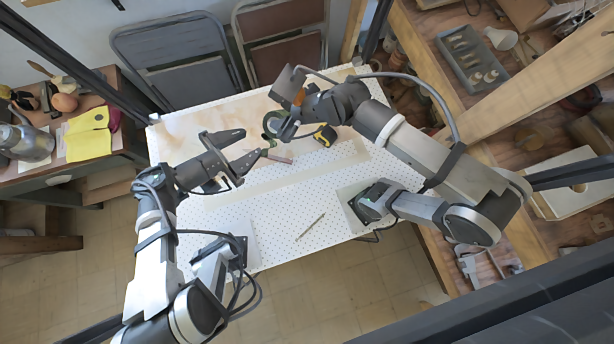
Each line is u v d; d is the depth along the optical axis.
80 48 0.964
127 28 0.887
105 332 0.406
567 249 0.577
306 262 1.460
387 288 1.413
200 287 0.297
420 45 0.819
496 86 0.727
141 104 1.240
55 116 0.985
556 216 0.565
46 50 0.473
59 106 0.935
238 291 0.375
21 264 1.468
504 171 0.301
